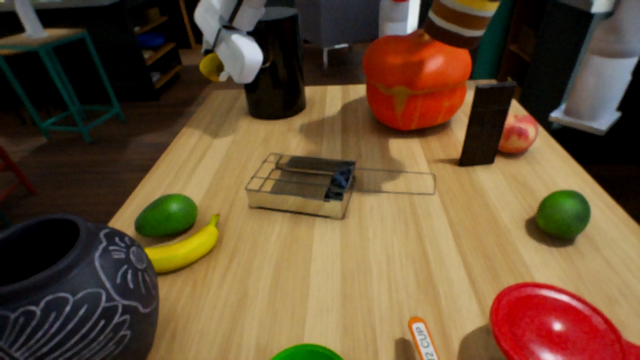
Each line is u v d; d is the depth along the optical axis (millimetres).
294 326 445
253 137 860
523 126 682
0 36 3083
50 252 406
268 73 851
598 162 2133
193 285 506
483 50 2361
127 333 339
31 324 288
